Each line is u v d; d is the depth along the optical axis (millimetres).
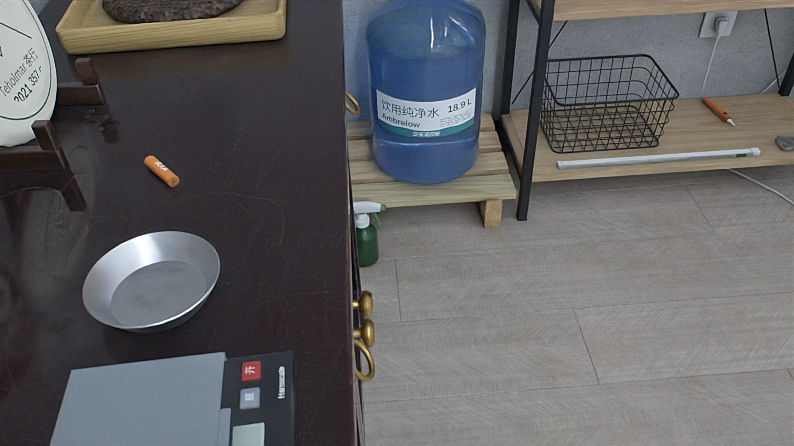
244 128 639
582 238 1647
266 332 453
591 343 1407
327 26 799
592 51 1771
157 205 556
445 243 1646
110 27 741
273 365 404
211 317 464
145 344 448
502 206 1745
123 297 473
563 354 1388
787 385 1318
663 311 1467
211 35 759
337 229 528
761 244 1615
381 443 1247
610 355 1383
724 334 1416
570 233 1662
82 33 740
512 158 1726
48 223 543
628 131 1741
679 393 1311
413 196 1596
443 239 1657
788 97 1844
